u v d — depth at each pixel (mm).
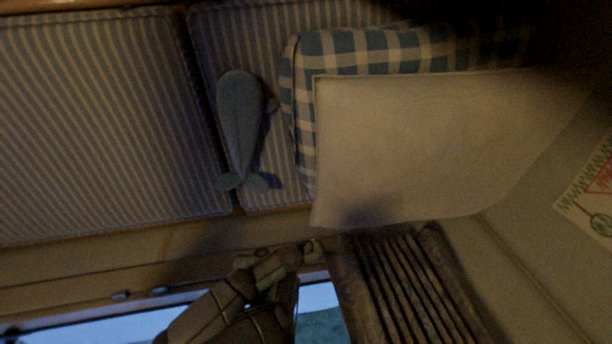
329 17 584
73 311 739
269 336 183
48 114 614
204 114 688
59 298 761
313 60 477
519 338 633
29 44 540
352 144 403
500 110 403
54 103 602
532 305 691
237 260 259
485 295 718
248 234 944
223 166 789
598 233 564
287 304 207
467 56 515
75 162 686
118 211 783
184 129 678
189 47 622
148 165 717
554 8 592
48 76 570
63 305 759
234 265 259
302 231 939
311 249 233
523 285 733
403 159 417
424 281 675
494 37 520
